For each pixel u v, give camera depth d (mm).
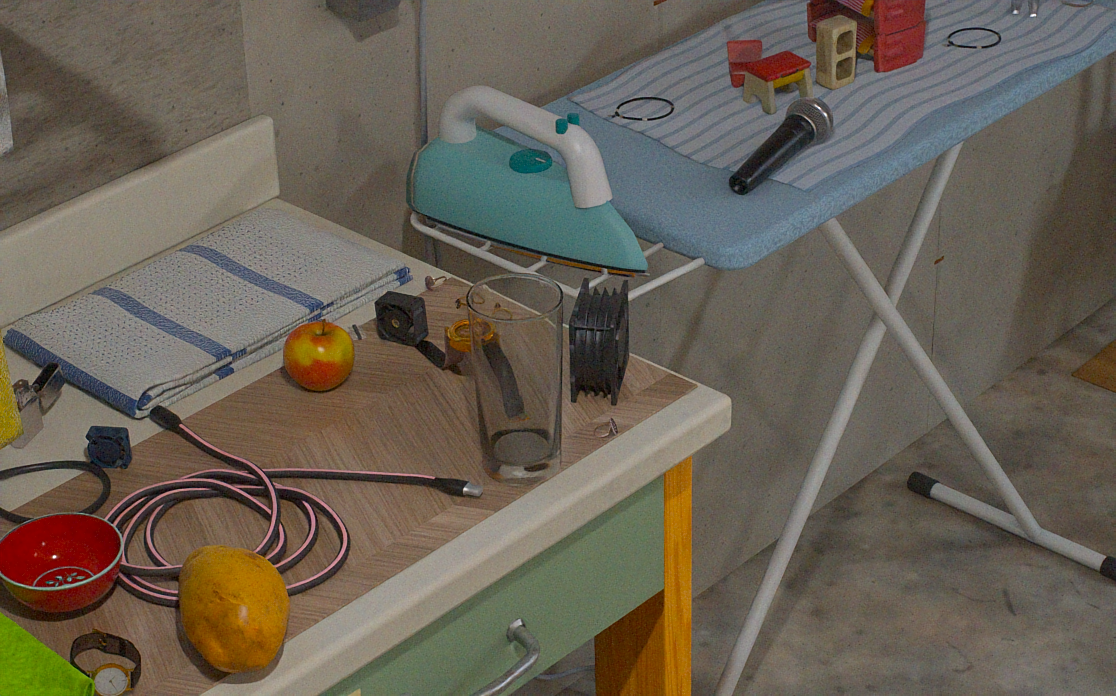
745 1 2905
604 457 1980
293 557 1854
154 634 1786
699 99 2569
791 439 3331
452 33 2538
